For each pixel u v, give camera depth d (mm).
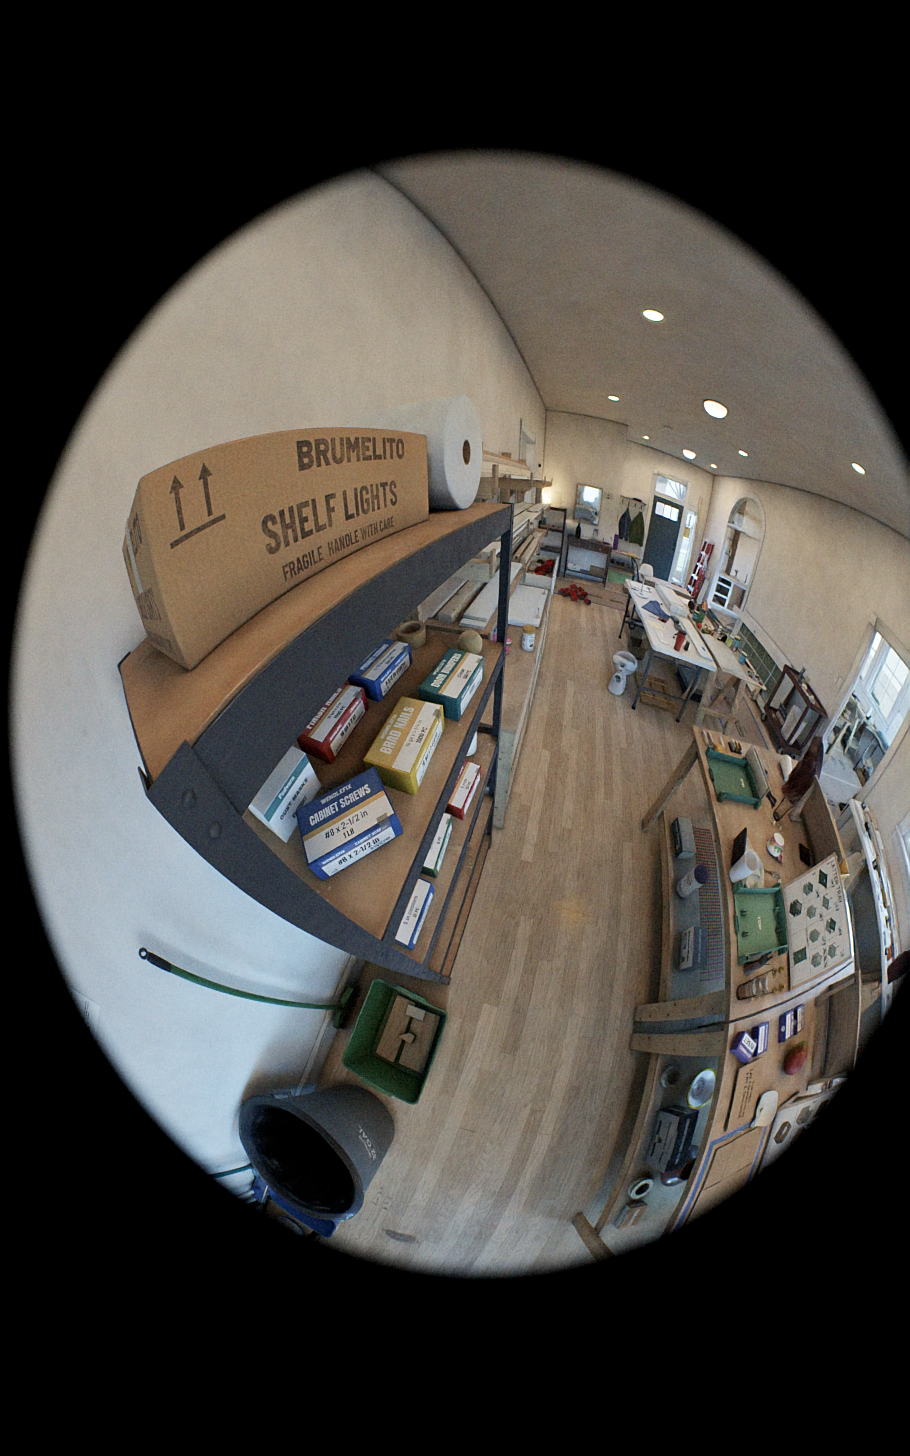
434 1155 442
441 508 550
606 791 2077
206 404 160
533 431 3128
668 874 1316
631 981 1126
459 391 1055
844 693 1227
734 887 695
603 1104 623
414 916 659
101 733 136
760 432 1149
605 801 2015
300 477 181
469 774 994
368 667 725
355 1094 588
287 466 162
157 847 257
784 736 2168
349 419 551
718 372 780
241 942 465
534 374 2271
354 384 496
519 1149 484
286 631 158
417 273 362
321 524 229
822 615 1582
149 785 68
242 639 157
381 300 356
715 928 1018
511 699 1470
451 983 1193
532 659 1734
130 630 186
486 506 610
